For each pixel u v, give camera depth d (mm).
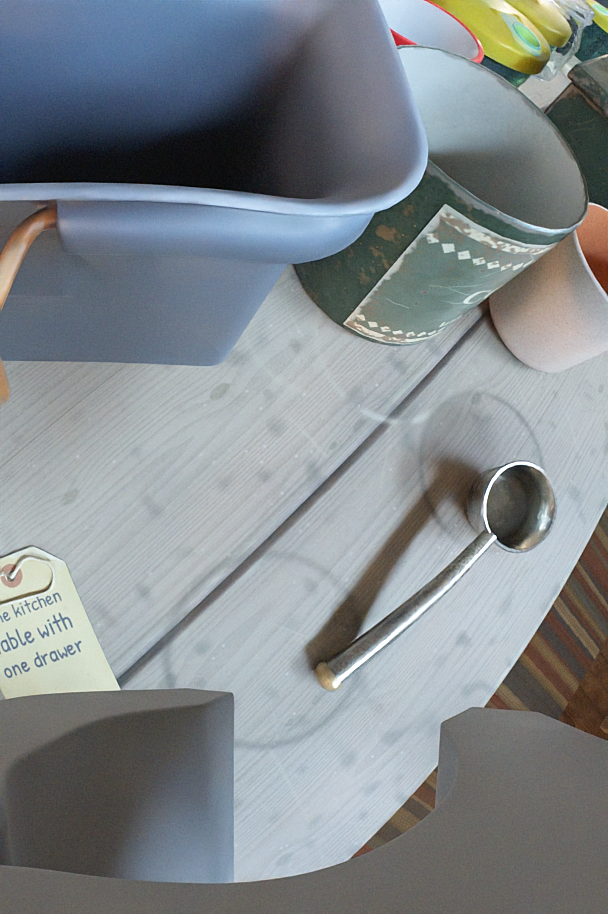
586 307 188
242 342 213
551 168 165
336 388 219
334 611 194
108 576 175
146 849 52
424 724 189
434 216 138
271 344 217
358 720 184
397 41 172
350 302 203
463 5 213
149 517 185
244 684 177
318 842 164
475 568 215
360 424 218
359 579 200
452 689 197
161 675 170
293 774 171
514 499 222
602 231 213
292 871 157
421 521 214
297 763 173
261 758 170
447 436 228
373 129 88
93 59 123
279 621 187
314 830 165
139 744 56
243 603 185
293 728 176
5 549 167
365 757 180
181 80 137
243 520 194
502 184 194
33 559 167
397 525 210
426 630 201
